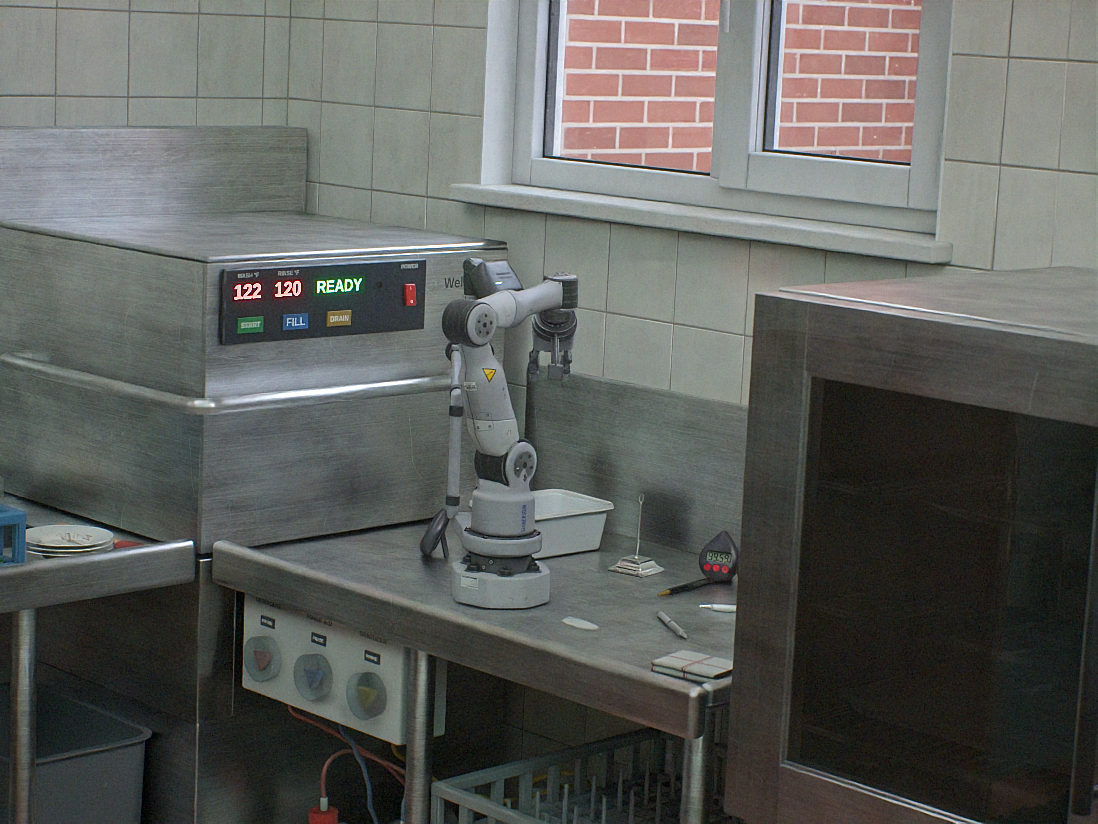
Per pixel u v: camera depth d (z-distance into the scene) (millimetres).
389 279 3946
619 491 4056
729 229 3797
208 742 3829
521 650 3268
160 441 3818
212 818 3858
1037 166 3439
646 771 3721
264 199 4504
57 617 4069
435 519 3824
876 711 3008
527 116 4277
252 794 3910
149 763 3910
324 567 3738
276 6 4582
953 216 3550
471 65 4260
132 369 3857
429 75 4341
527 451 3540
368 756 3864
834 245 3650
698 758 3113
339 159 4539
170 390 3788
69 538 3753
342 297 3880
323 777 3868
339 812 4052
